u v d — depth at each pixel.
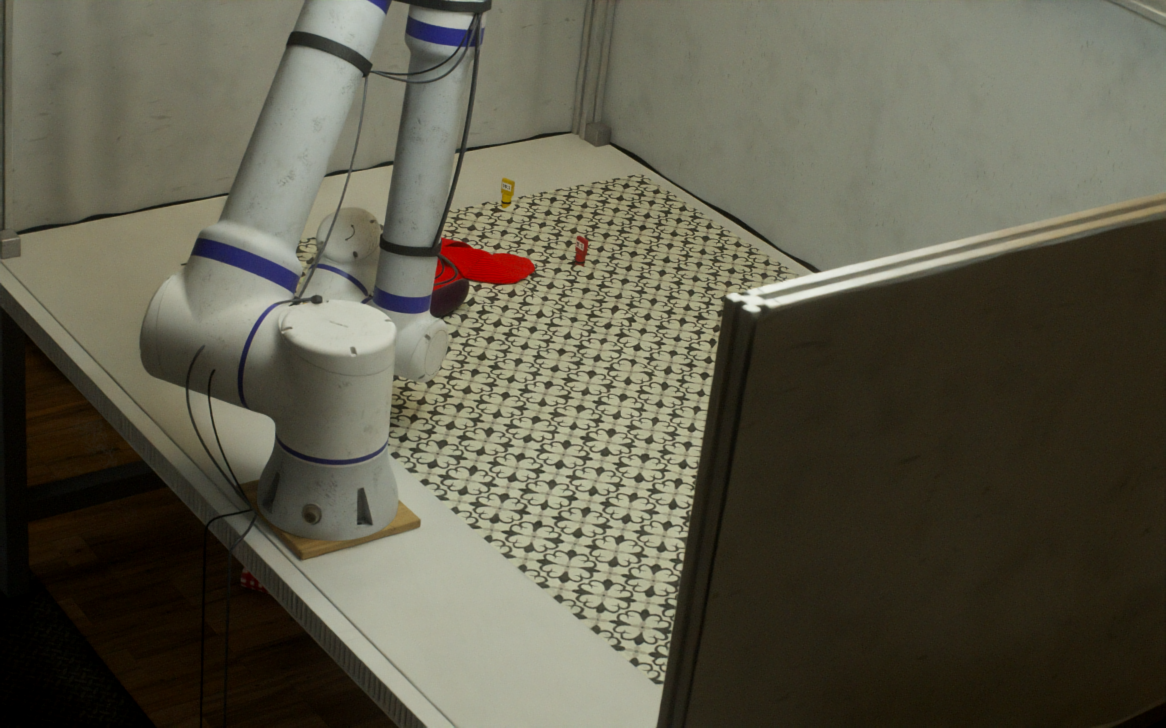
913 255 2.285
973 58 3.610
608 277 3.921
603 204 4.193
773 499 2.269
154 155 3.935
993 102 3.600
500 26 4.266
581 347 3.680
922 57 3.718
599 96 4.433
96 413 4.759
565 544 3.154
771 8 3.995
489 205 4.126
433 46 3.138
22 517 4.031
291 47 3.137
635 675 2.898
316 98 3.110
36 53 3.699
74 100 3.778
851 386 2.258
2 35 3.592
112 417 3.381
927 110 3.731
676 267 3.988
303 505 3.057
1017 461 2.493
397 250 3.255
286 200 3.096
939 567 2.511
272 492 3.102
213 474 3.212
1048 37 3.465
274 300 3.074
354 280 3.369
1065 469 2.568
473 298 3.785
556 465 3.341
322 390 2.981
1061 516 2.606
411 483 3.252
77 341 3.515
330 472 3.041
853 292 2.194
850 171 3.920
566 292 3.852
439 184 3.231
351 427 3.015
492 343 3.658
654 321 3.792
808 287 2.200
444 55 3.144
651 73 4.324
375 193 4.127
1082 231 2.395
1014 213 3.609
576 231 4.074
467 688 2.833
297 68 3.116
